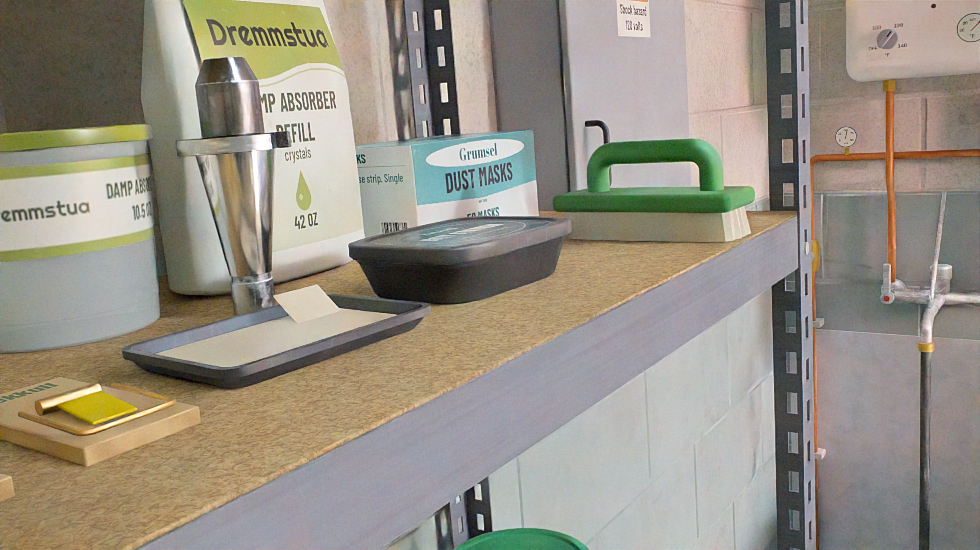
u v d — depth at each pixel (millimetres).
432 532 1054
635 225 690
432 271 508
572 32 1063
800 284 771
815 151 2053
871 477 2119
